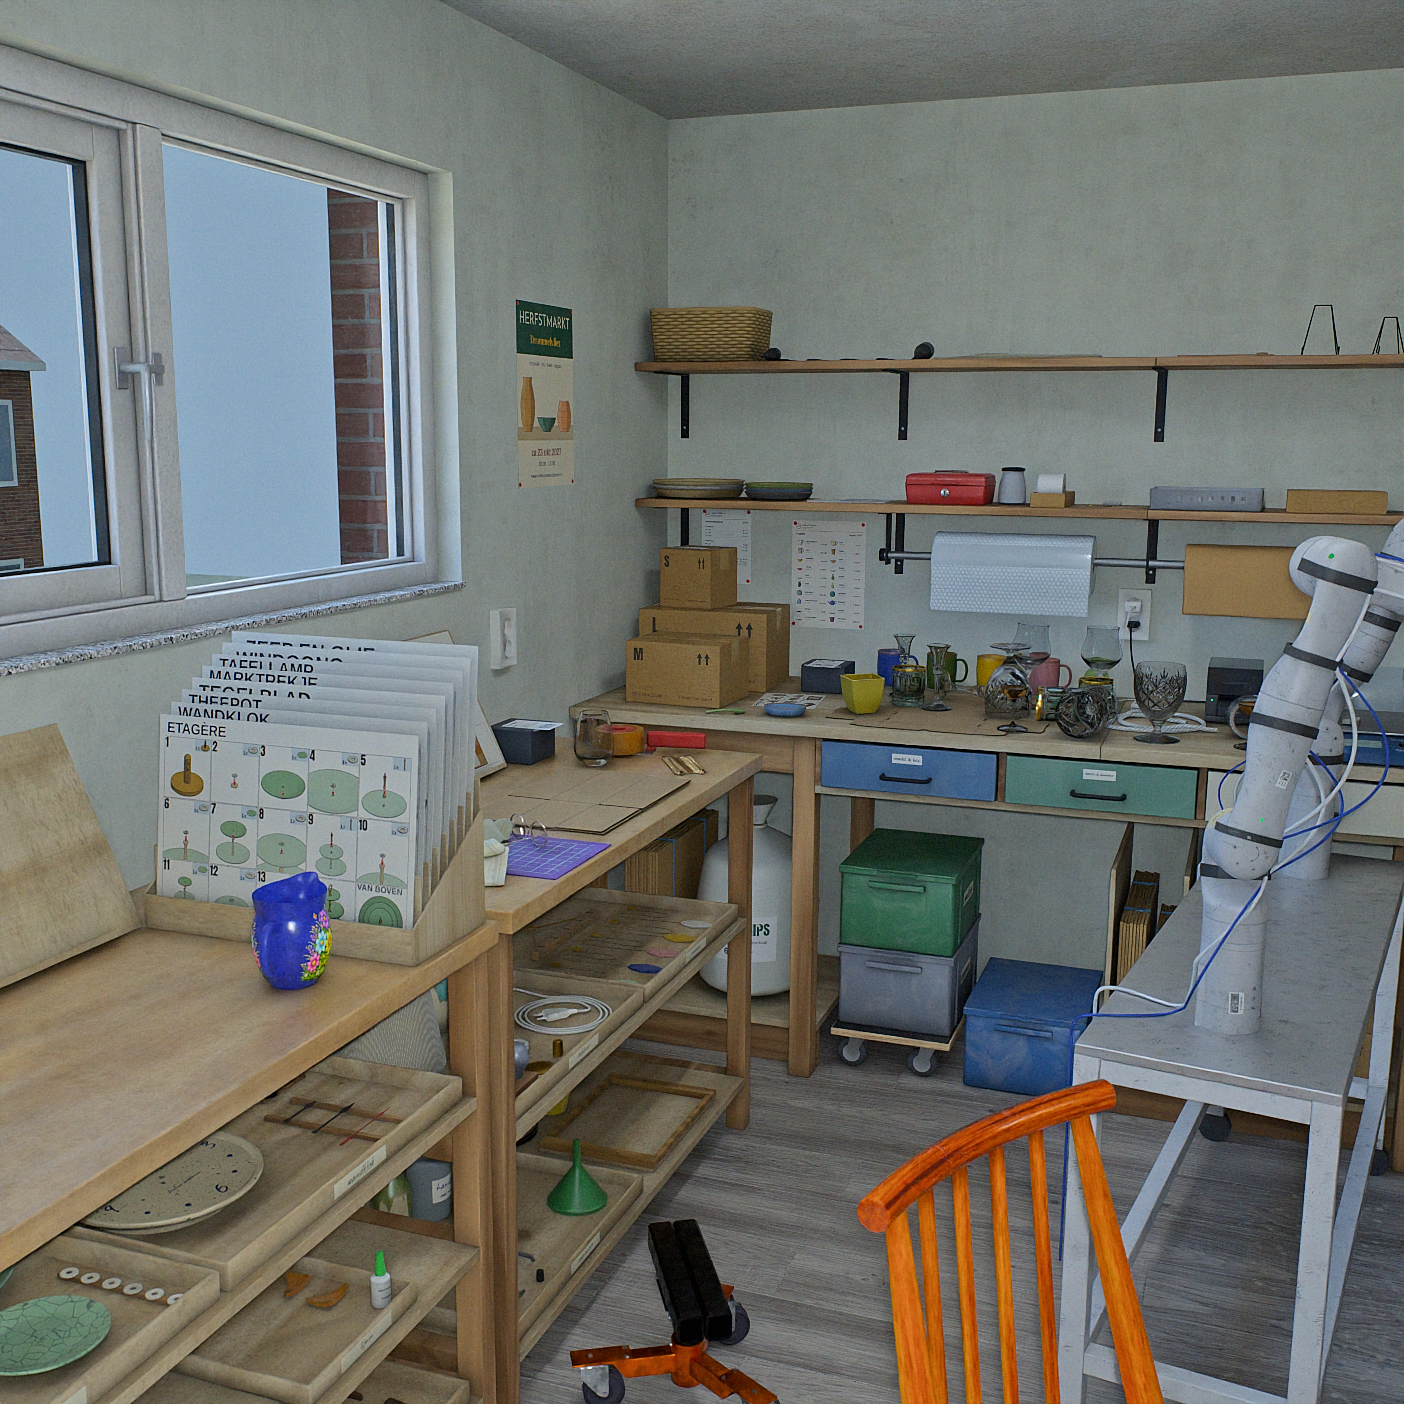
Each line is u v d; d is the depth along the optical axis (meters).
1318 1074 2.120
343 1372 1.951
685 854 4.070
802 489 3.994
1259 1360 2.623
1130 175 3.751
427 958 2.038
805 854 3.653
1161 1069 2.167
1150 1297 2.812
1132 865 4.033
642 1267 2.904
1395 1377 2.578
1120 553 3.910
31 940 1.980
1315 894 2.946
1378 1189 3.218
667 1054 3.893
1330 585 2.116
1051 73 3.580
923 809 4.211
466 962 2.115
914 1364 1.506
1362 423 3.661
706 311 3.941
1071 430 3.902
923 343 3.874
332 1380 1.928
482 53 3.172
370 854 2.035
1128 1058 2.188
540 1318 2.510
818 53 3.402
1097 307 3.830
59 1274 1.725
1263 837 2.187
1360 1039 2.267
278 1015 1.841
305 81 2.612
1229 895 2.251
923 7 3.027
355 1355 1.976
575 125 3.606
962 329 3.956
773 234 4.089
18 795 2.047
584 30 3.216
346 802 2.044
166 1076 1.666
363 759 2.031
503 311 3.334
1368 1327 2.722
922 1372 1.507
